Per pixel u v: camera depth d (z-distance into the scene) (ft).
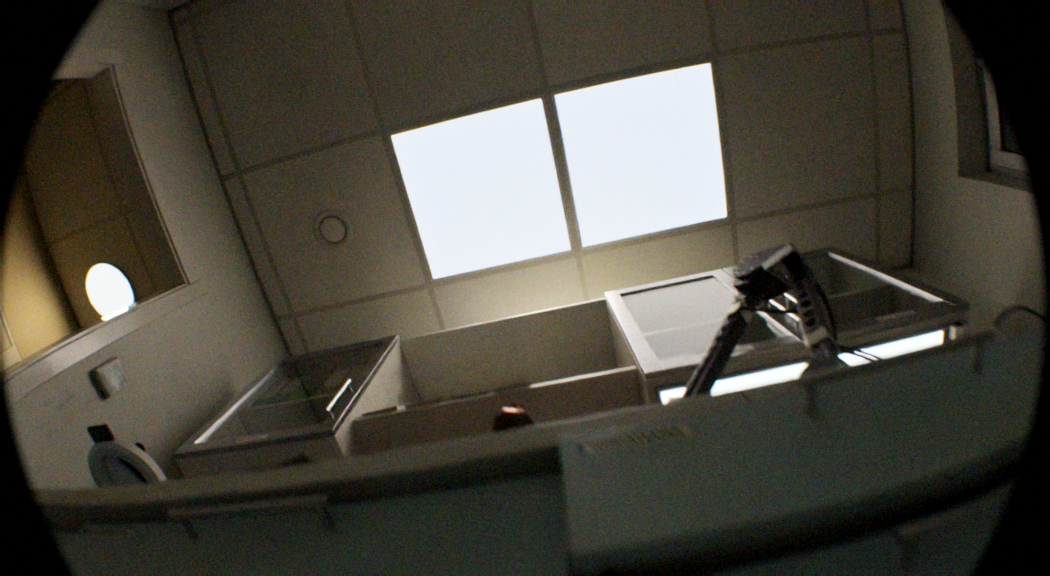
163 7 5.176
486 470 1.379
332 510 1.402
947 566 0.755
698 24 5.390
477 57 5.595
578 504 1.064
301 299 6.768
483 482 1.395
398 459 1.448
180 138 5.470
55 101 5.701
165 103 5.250
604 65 5.599
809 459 1.012
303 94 5.764
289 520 1.392
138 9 4.775
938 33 4.663
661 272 6.513
